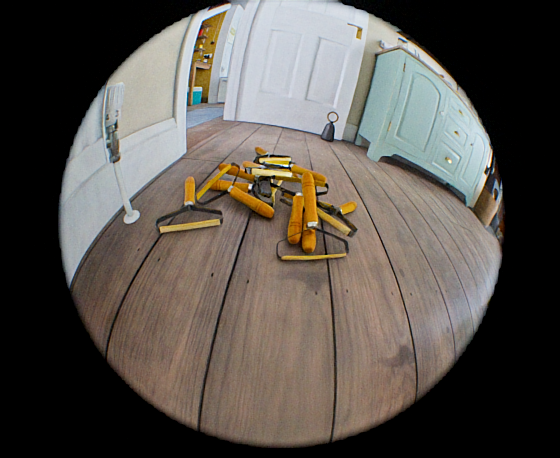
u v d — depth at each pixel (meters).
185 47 0.288
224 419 0.093
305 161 0.686
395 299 0.259
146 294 0.191
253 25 0.691
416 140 0.871
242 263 0.275
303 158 0.712
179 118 0.461
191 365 0.141
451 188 1.386
